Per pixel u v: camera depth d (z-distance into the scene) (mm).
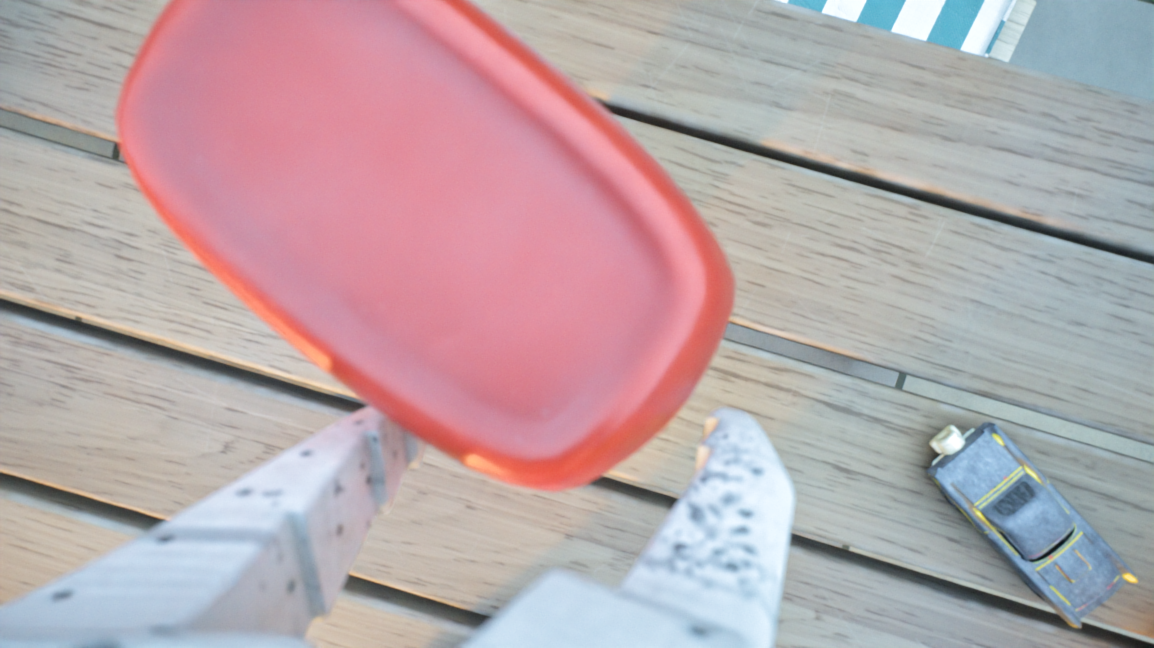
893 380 970
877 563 258
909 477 243
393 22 78
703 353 83
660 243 78
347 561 91
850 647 249
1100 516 240
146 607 62
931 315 239
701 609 63
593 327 80
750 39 235
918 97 233
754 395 243
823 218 238
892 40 232
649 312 79
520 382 81
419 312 81
